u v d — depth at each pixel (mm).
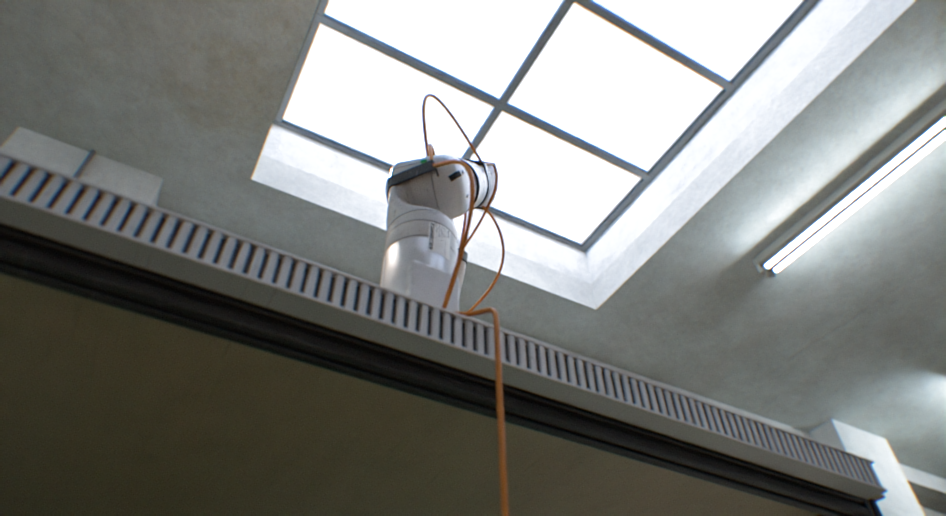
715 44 3141
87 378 665
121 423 727
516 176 3690
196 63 2606
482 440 769
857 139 2929
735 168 3072
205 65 2613
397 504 887
